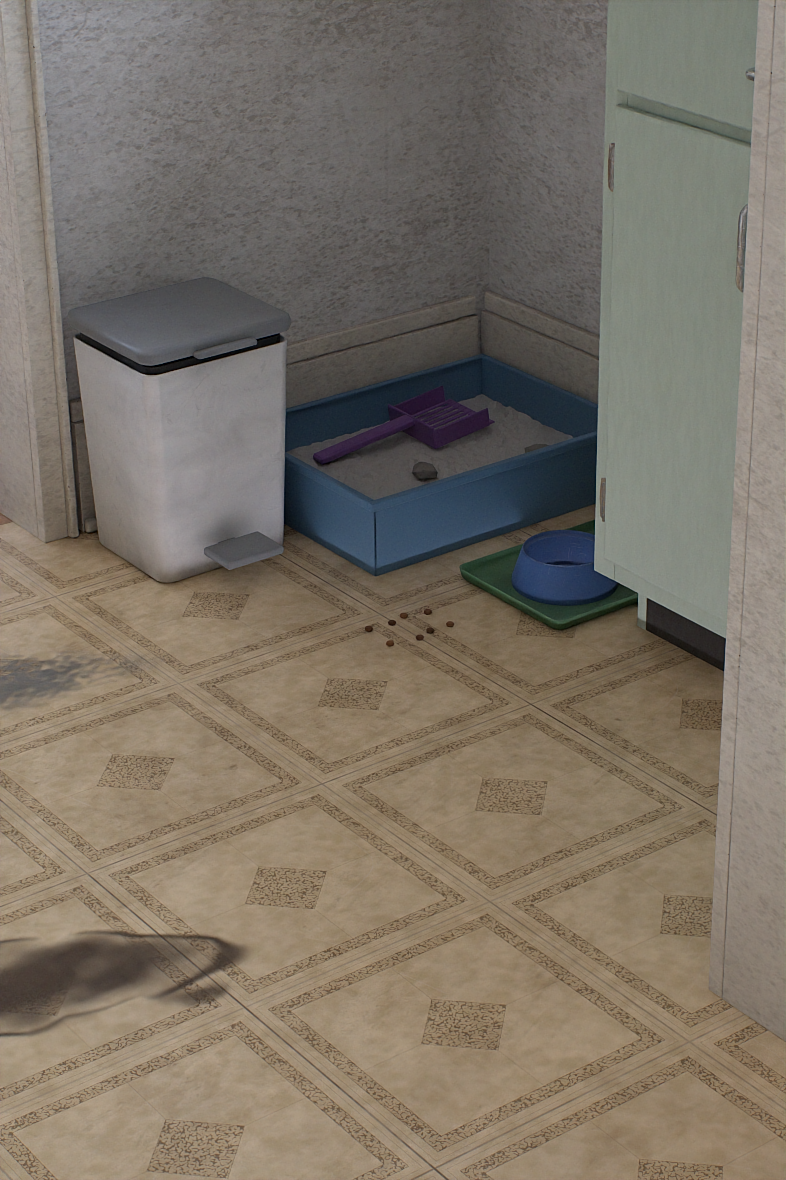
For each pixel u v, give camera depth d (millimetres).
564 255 3572
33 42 3103
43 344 3277
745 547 2206
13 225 3204
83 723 2933
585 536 3273
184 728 2919
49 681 3028
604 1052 2344
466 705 2961
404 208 3589
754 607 2218
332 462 3506
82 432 3365
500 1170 2192
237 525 3299
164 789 2793
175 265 3383
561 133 3503
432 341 3685
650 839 2684
